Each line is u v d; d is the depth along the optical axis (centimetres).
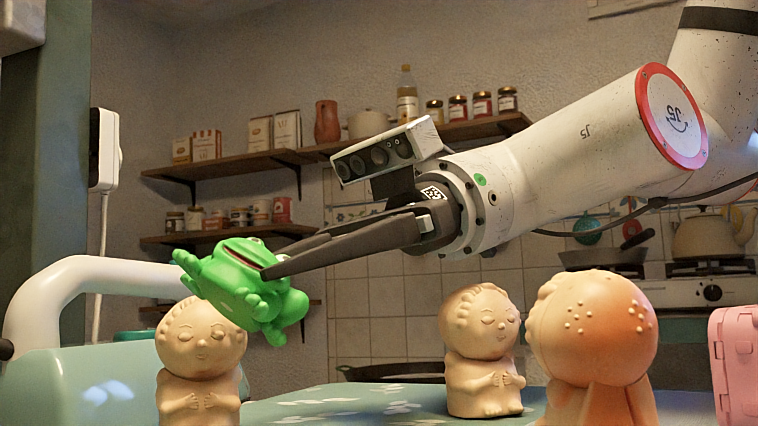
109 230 272.7
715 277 162.2
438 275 244.7
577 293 29.4
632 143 42.7
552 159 47.3
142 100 296.2
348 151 46.7
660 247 211.9
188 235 269.0
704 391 53.6
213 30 309.6
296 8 289.2
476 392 44.9
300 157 261.9
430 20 259.1
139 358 50.6
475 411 44.9
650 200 49.9
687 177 47.5
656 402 48.9
